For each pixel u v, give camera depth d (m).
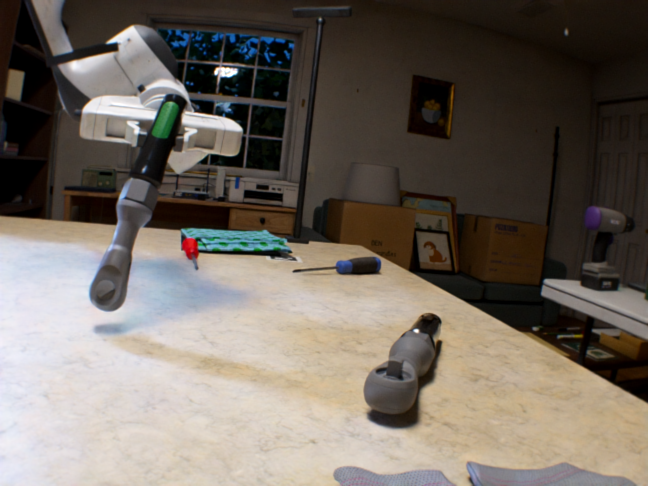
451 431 0.336
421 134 3.762
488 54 3.752
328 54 3.547
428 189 3.840
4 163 2.577
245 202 3.083
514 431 0.337
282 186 3.096
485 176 3.906
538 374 0.467
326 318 0.620
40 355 0.372
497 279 3.141
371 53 3.598
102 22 3.211
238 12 3.367
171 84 0.648
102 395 0.327
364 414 0.357
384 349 0.518
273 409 0.350
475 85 3.774
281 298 0.700
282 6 3.429
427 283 0.944
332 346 0.512
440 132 3.764
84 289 0.609
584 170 4.072
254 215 3.057
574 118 3.978
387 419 0.351
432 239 3.379
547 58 3.847
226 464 0.267
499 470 0.271
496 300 3.074
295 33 3.555
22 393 0.298
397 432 0.331
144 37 0.633
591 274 1.210
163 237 1.187
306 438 0.312
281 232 3.104
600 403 0.389
